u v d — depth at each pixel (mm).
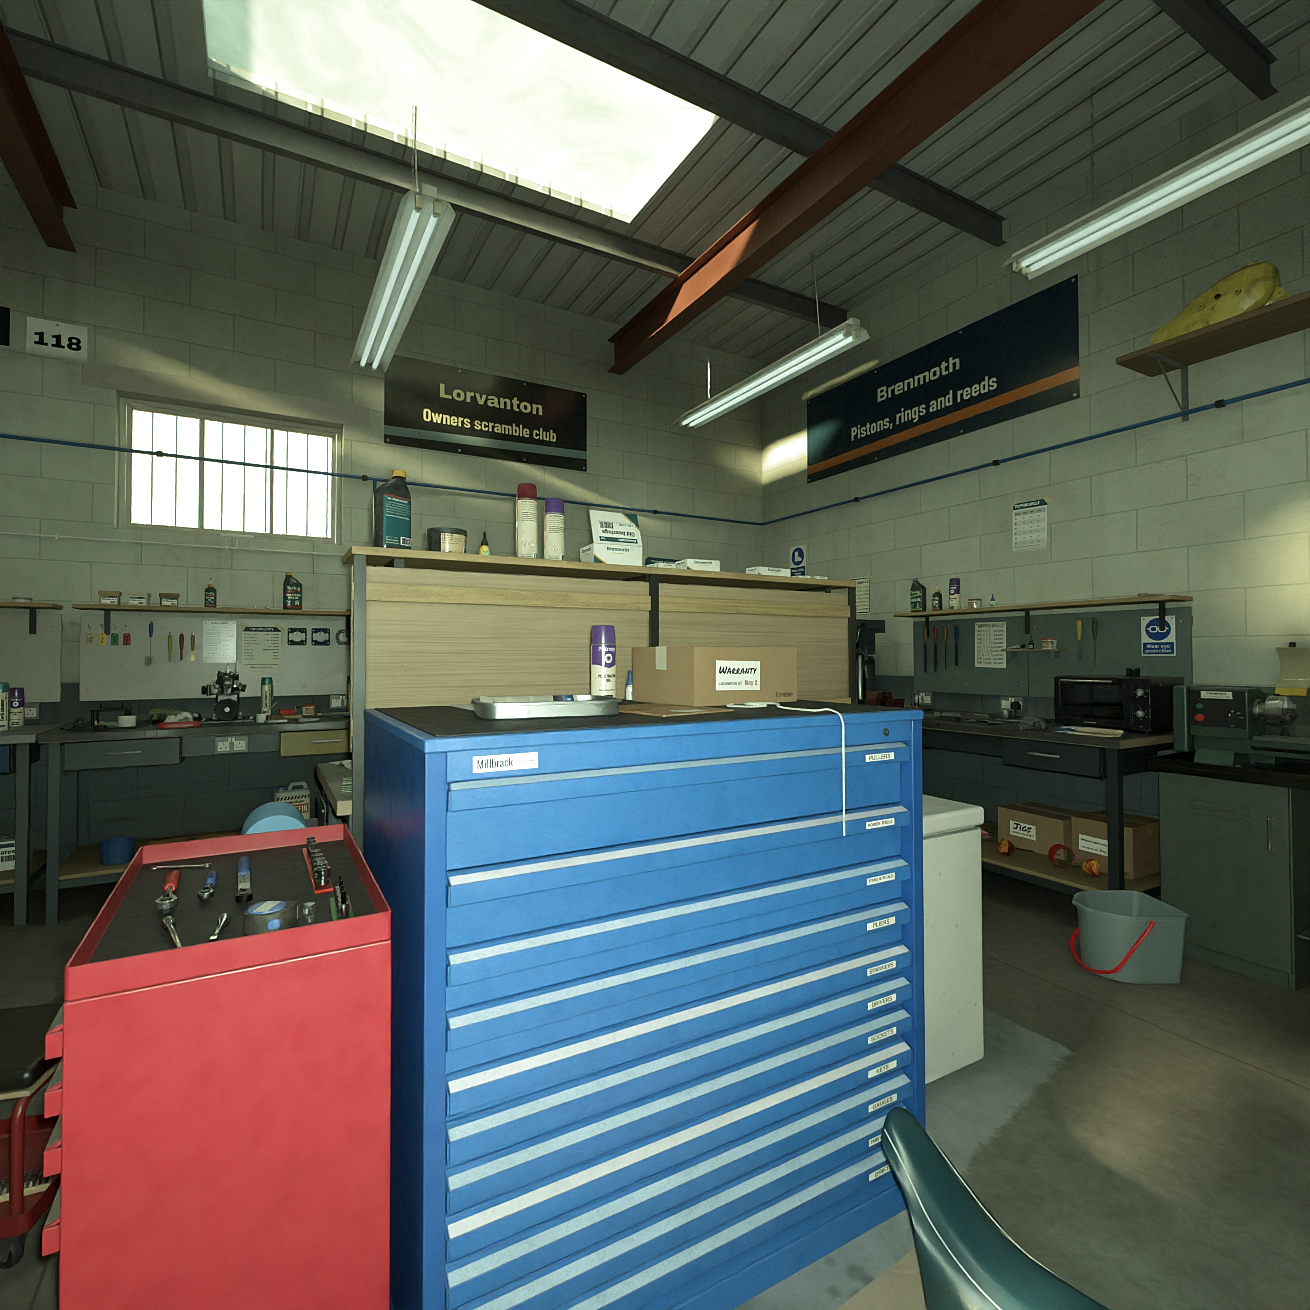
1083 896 2914
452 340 4924
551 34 2816
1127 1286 1383
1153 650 3495
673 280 4656
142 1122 923
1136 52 3078
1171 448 3467
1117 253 3693
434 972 1070
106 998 907
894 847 1627
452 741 1086
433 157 3717
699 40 3014
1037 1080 2054
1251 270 3002
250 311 4307
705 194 4019
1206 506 3337
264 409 4332
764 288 4994
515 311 5160
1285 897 2604
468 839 1134
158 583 4048
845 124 3291
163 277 4088
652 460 5722
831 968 1504
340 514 4652
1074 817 3441
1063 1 2404
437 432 4854
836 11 2879
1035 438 4076
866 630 4814
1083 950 2802
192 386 4147
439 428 4861
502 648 1972
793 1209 1421
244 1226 978
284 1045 1007
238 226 4283
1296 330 3036
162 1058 935
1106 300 3740
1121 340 3673
